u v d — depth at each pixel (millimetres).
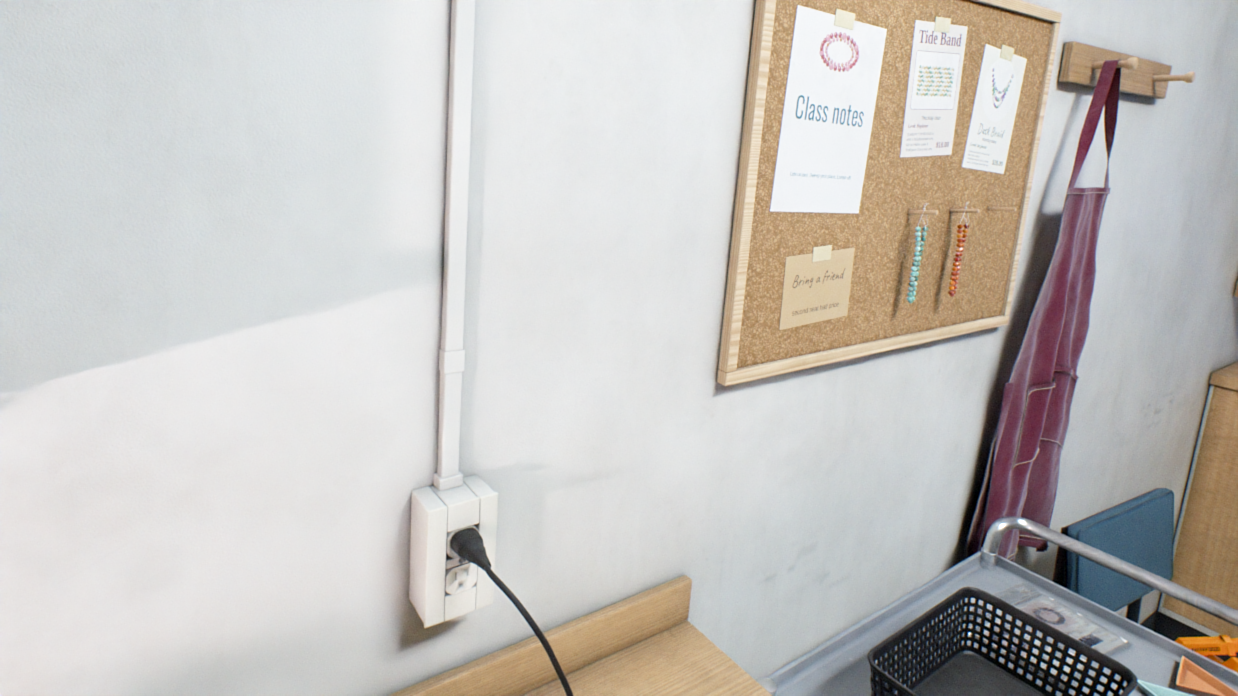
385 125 579
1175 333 1755
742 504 928
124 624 538
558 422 734
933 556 1255
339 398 599
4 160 449
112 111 476
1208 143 1640
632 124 717
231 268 534
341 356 594
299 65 535
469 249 641
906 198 986
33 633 506
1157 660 999
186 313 523
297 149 545
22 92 448
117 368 505
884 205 960
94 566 520
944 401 1175
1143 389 1700
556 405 728
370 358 608
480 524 647
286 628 611
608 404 767
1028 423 1261
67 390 490
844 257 931
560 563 771
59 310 480
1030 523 1198
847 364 1002
